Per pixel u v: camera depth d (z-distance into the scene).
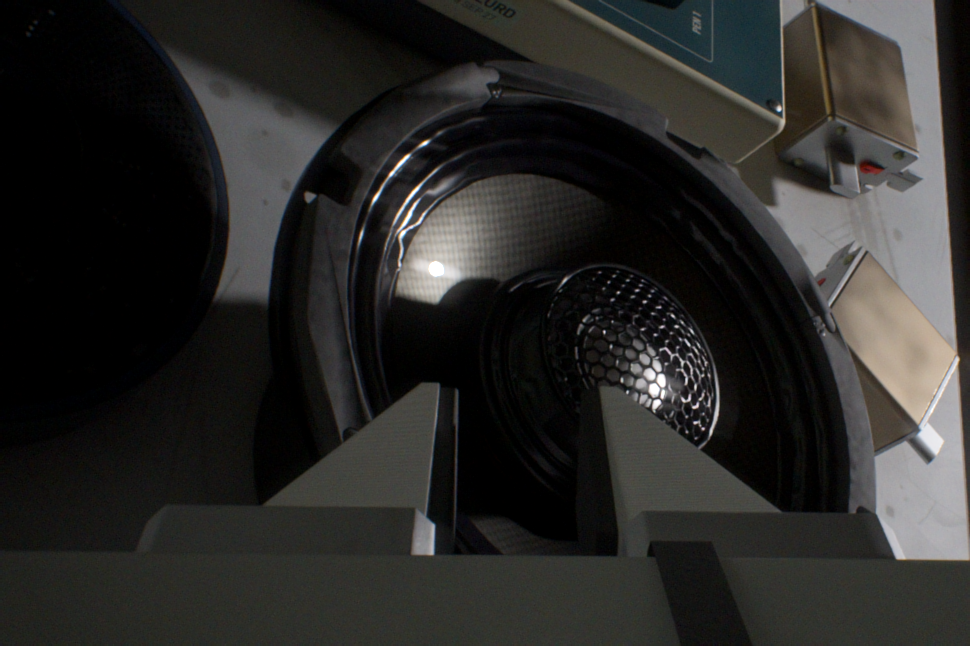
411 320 0.370
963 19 2.303
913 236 0.631
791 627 0.112
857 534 0.136
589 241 0.421
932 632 0.112
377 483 0.150
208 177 0.398
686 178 0.437
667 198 0.432
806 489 0.419
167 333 0.374
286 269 0.350
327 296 0.343
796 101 0.593
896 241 0.622
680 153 0.434
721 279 0.437
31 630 0.106
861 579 0.118
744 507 0.150
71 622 0.107
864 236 0.611
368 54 0.490
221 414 0.409
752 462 0.421
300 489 0.148
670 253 0.432
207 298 0.386
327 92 0.474
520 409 0.375
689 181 0.437
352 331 0.348
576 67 0.500
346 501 0.146
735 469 0.419
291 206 0.357
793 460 0.425
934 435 0.560
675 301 0.403
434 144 0.387
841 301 0.537
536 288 0.395
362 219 0.361
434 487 0.159
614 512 0.157
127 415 0.393
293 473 0.393
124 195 0.374
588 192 0.421
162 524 0.130
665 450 0.163
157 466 0.393
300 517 0.132
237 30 0.462
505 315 0.385
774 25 0.542
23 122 0.364
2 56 0.368
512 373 0.377
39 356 0.349
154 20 0.446
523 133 0.407
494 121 0.402
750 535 0.134
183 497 0.394
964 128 2.187
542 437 0.375
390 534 0.131
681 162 0.435
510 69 0.406
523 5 0.478
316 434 0.334
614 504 0.159
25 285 0.350
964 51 2.269
